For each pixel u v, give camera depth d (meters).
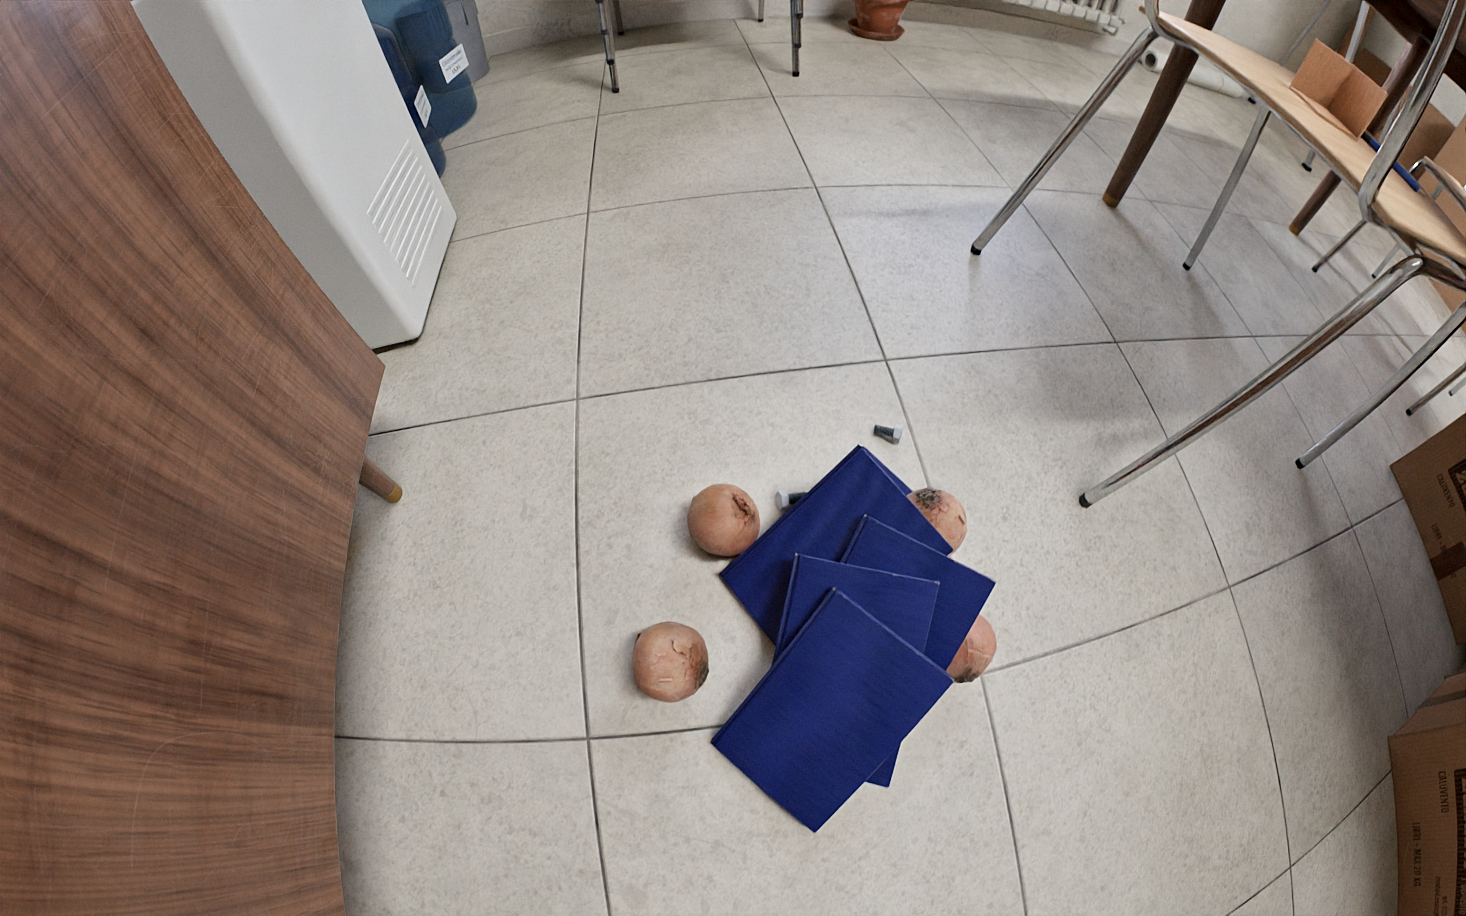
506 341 0.689
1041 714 0.453
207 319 0.237
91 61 0.100
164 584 0.189
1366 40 0.871
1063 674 0.470
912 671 0.397
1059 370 0.652
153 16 0.188
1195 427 0.412
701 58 1.153
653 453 0.602
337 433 0.385
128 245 0.165
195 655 0.201
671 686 0.424
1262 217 0.910
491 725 0.461
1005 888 0.373
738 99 1.017
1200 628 0.477
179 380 0.215
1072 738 0.438
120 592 0.157
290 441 0.322
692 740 0.458
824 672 0.424
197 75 0.262
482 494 0.581
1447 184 0.384
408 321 0.647
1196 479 0.569
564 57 1.219
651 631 0.448
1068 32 1.353
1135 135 0.713
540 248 0.782
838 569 0.447
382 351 0.694
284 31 0.319
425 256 0.687
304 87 0.374
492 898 0.377
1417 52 0.319
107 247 0.150
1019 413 0.620
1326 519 0.527
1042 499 0.564
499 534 0.557
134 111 0.145
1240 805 0.371
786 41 1.215
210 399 0.242
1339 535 0.513
